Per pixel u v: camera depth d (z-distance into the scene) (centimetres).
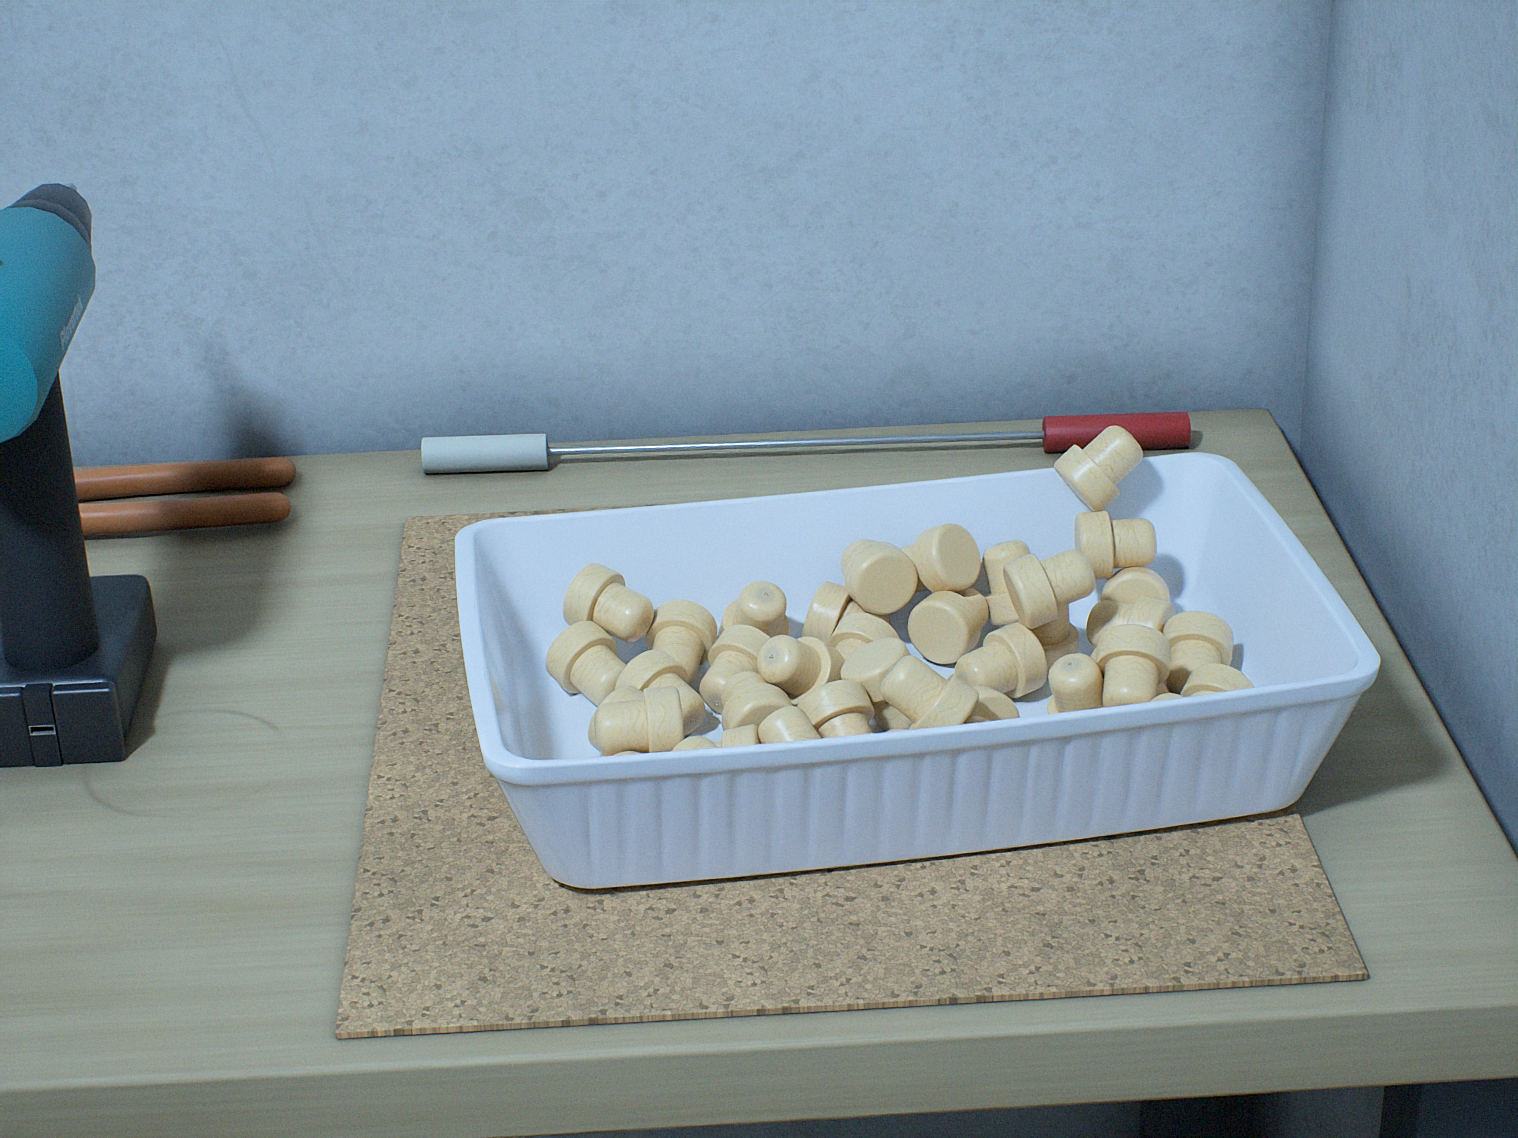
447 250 127.3
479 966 91.8
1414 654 115.9
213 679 110.8
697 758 91.3
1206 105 126.0
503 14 122.1
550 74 123.5
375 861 97.8
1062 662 100.6
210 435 131.0
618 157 125.6
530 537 107.6
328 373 129.9
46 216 104.2
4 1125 87.9
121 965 93.0
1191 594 110.6
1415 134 111.7
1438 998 89.2
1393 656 109.7
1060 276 129.7
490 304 128.7
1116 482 108.6
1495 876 95.4
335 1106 88.3
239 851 99.2
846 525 109.6
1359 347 122.4
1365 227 120.3
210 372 129.5
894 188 127.1
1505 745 103.9
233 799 102.4
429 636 112.9
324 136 124.3
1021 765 94.1
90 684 103.8
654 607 109.1
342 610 115.9
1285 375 132.8
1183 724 94.1
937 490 109.9
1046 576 102.7
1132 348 131.7
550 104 124.2
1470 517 106.9
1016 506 110.5
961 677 103.6
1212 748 95.3
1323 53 125.2
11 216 103.6
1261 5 123.9
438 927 94.0
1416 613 115.3
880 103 125.1
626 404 131.5
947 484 109.9
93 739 104.5
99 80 122.4
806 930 93.2
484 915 94.5
